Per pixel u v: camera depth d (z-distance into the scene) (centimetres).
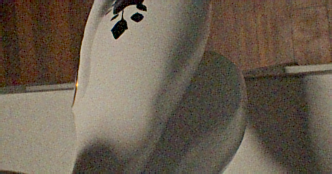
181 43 10.9
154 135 9.8
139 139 9.5
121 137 9.3
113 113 9.5
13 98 29.5
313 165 19.1
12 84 112.9
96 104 9.7
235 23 78.5
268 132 20.1
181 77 10.7
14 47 111.1
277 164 20.0
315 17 70.8
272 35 75.1
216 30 80.7
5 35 112.7
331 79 18.3
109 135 9.3
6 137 30.3
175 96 10.5
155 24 10.6
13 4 109.9
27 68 109.1
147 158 9.7
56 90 27.4
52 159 27.9
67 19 100.2
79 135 9.8
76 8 98.4
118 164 9.1
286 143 19.7
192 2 12.1
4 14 112.2
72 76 101.0
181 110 12.0
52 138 27.7
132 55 10.0
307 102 19.0
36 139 28.6
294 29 72.9
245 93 14.6
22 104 29.0
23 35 108.9
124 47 10.1
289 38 73.5
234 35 78.9
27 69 109.2
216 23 80.5
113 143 9.3
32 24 106.7
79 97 10.0
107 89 9.7
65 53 101.5
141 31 10.4
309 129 19.0
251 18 76.8
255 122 20.4
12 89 90.9
